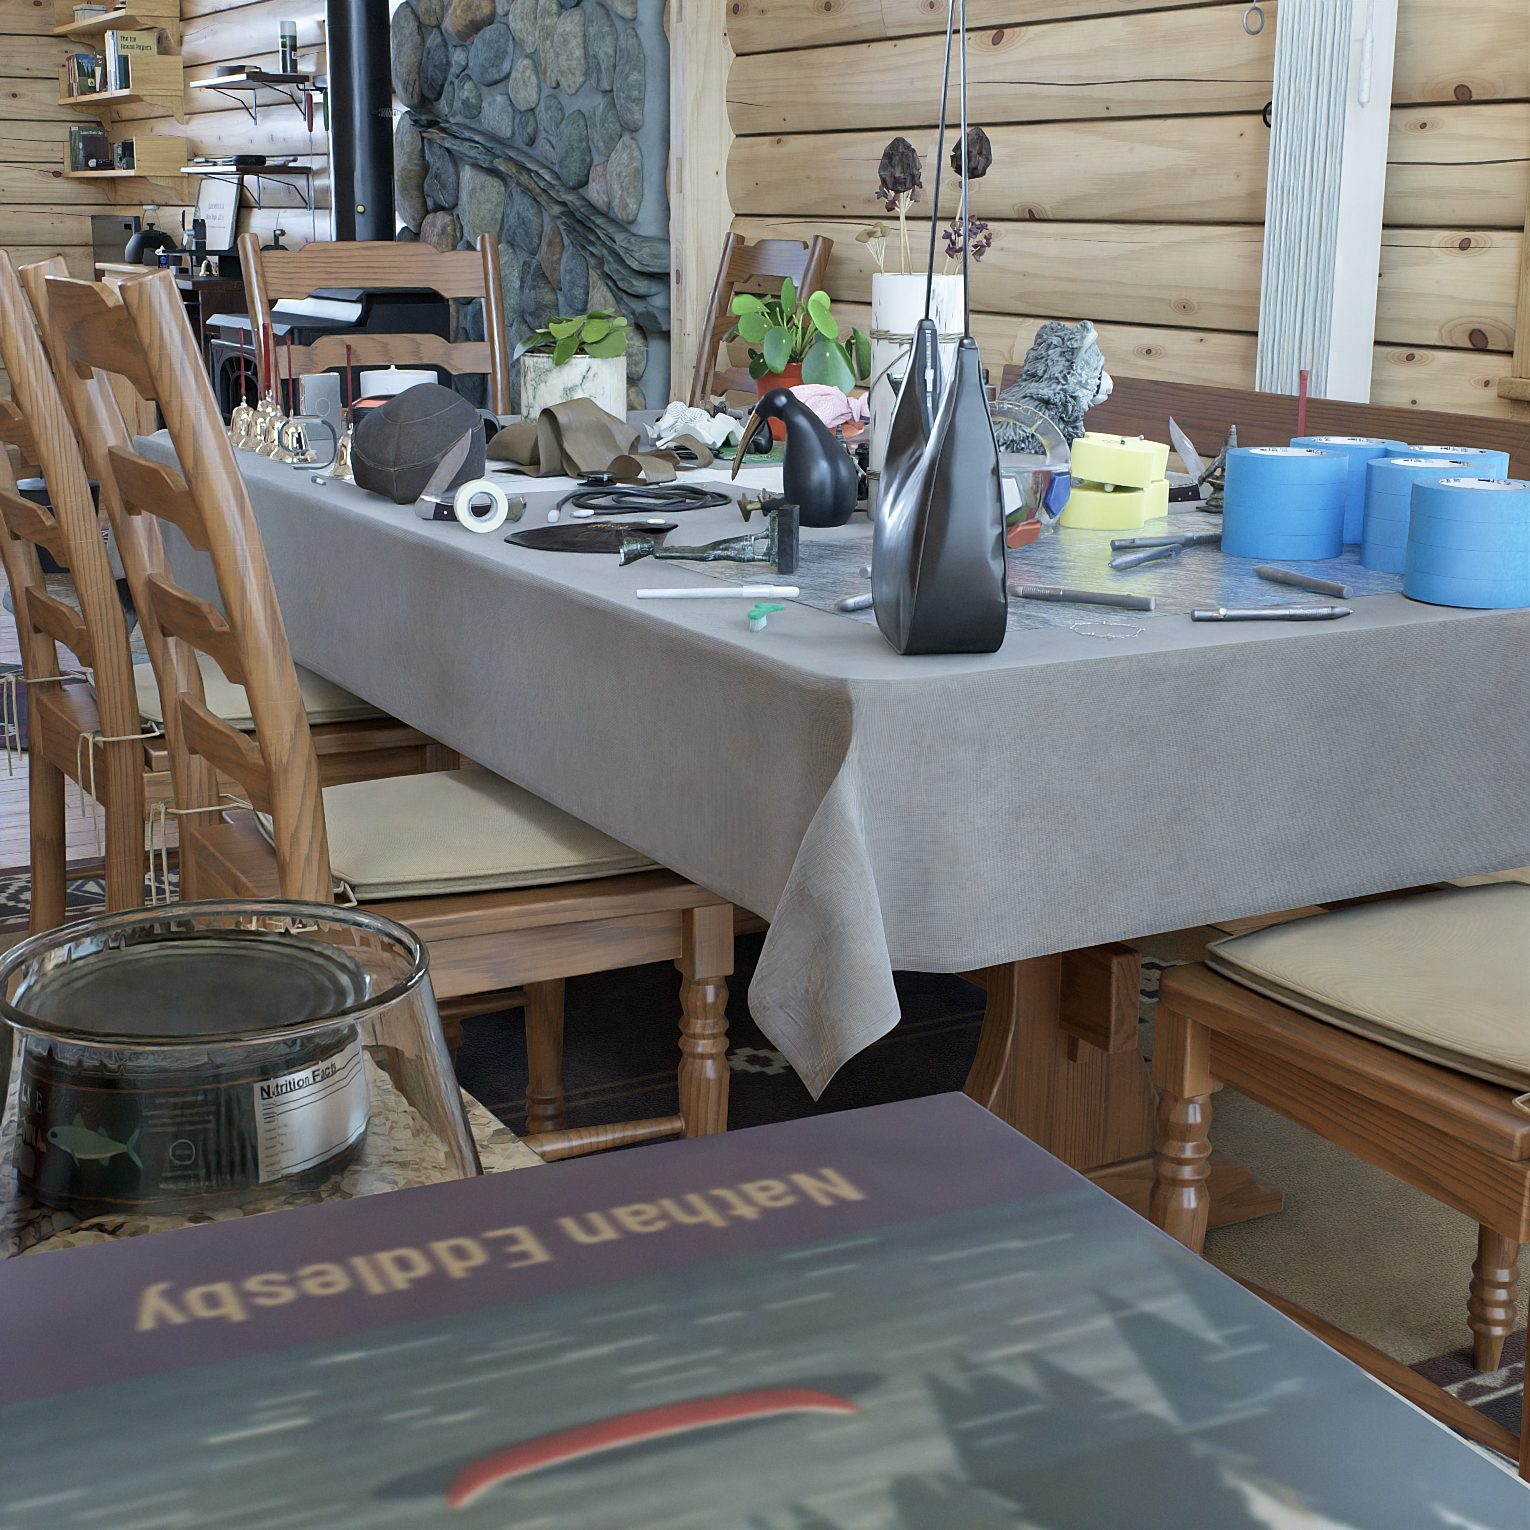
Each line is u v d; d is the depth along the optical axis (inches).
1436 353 137.09
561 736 82.83
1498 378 132.54
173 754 90.86
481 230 251.81
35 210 398.61
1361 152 134.00
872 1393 6.73
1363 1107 68.39
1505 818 78.79
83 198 402.16
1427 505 79.74
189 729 86.51
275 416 123.57
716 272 202.96
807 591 81.83
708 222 209.42
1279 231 139.22
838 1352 6.97
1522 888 80.68
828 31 191.91
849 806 64.37
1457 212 134.06
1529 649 77.43
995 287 174.73
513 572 84.18
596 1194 8.06
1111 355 163.18
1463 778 77.37
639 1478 6.27
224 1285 7.36
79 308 77.10
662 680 75.05
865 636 73.54
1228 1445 6.46
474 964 81.83
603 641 78.58
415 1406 6.63
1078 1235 7.77
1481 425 116.05
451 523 98.53
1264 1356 6.96
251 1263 7.52
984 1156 8.41
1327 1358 6.96
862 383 193.97
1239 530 90.79
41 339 376.29
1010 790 67.88
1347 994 70.15
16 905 142.98
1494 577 78.95
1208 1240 98.02
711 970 85.81
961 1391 6.74
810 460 97.47
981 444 66.81
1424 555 80.11
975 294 177.41
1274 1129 109.90
